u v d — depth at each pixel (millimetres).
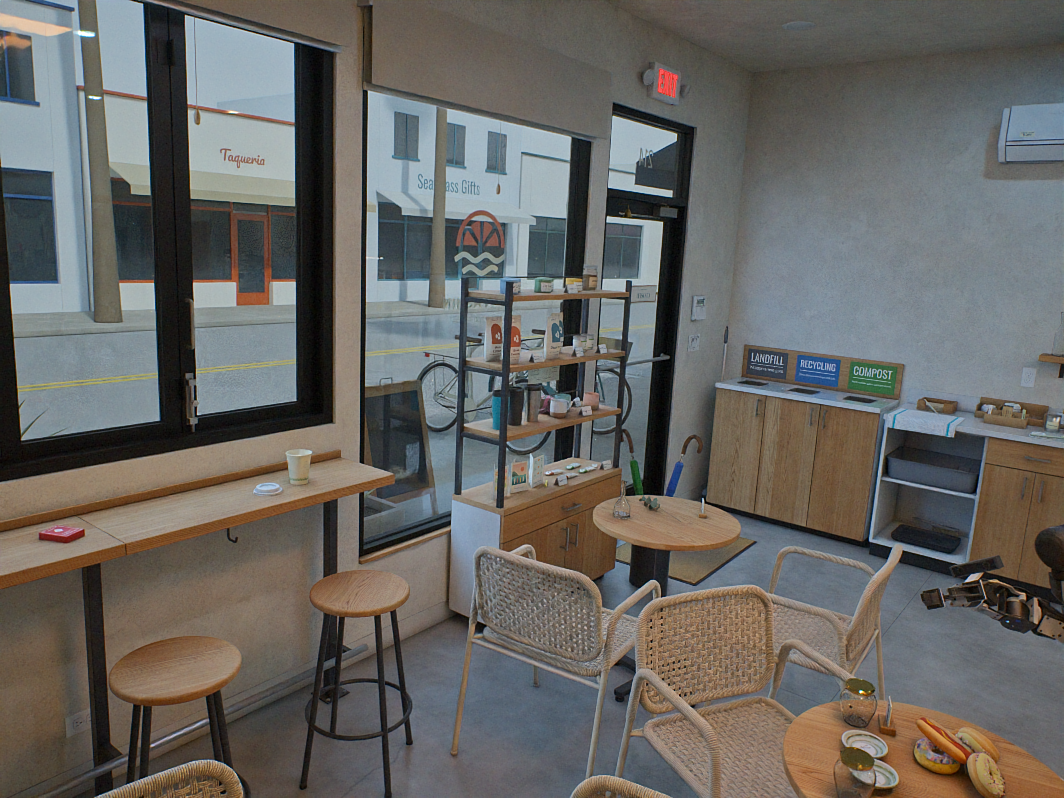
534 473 3917
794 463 5315
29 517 2321
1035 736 3183
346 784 2707
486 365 3570
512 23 3634
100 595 2413
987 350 4919
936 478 4736
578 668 2655
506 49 3529
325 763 2808
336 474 2965
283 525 3071
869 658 3738
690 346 5505
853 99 5225
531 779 2779
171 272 2650
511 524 3634
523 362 3645
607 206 4595
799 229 5541
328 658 3179
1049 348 4719
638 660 2333
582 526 4117
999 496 4499
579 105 4004
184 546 2759
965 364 5003
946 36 4488
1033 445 4367
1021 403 4810
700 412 5812
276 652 3140
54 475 2389
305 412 3161
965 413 4959
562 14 3900
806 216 5501
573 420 3937
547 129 3903
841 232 5370
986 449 4529
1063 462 4290
